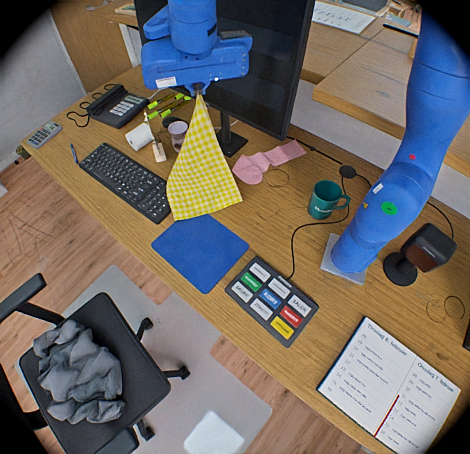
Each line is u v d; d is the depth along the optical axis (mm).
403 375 532
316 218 753
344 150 901
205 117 560
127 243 741
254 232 746
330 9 773
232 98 648
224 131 871
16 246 1595
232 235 738
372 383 530
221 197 771
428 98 279
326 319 618
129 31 1170
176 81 455
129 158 887
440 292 635
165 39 403
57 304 1395
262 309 612
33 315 829
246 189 826
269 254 709
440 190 760
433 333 585
